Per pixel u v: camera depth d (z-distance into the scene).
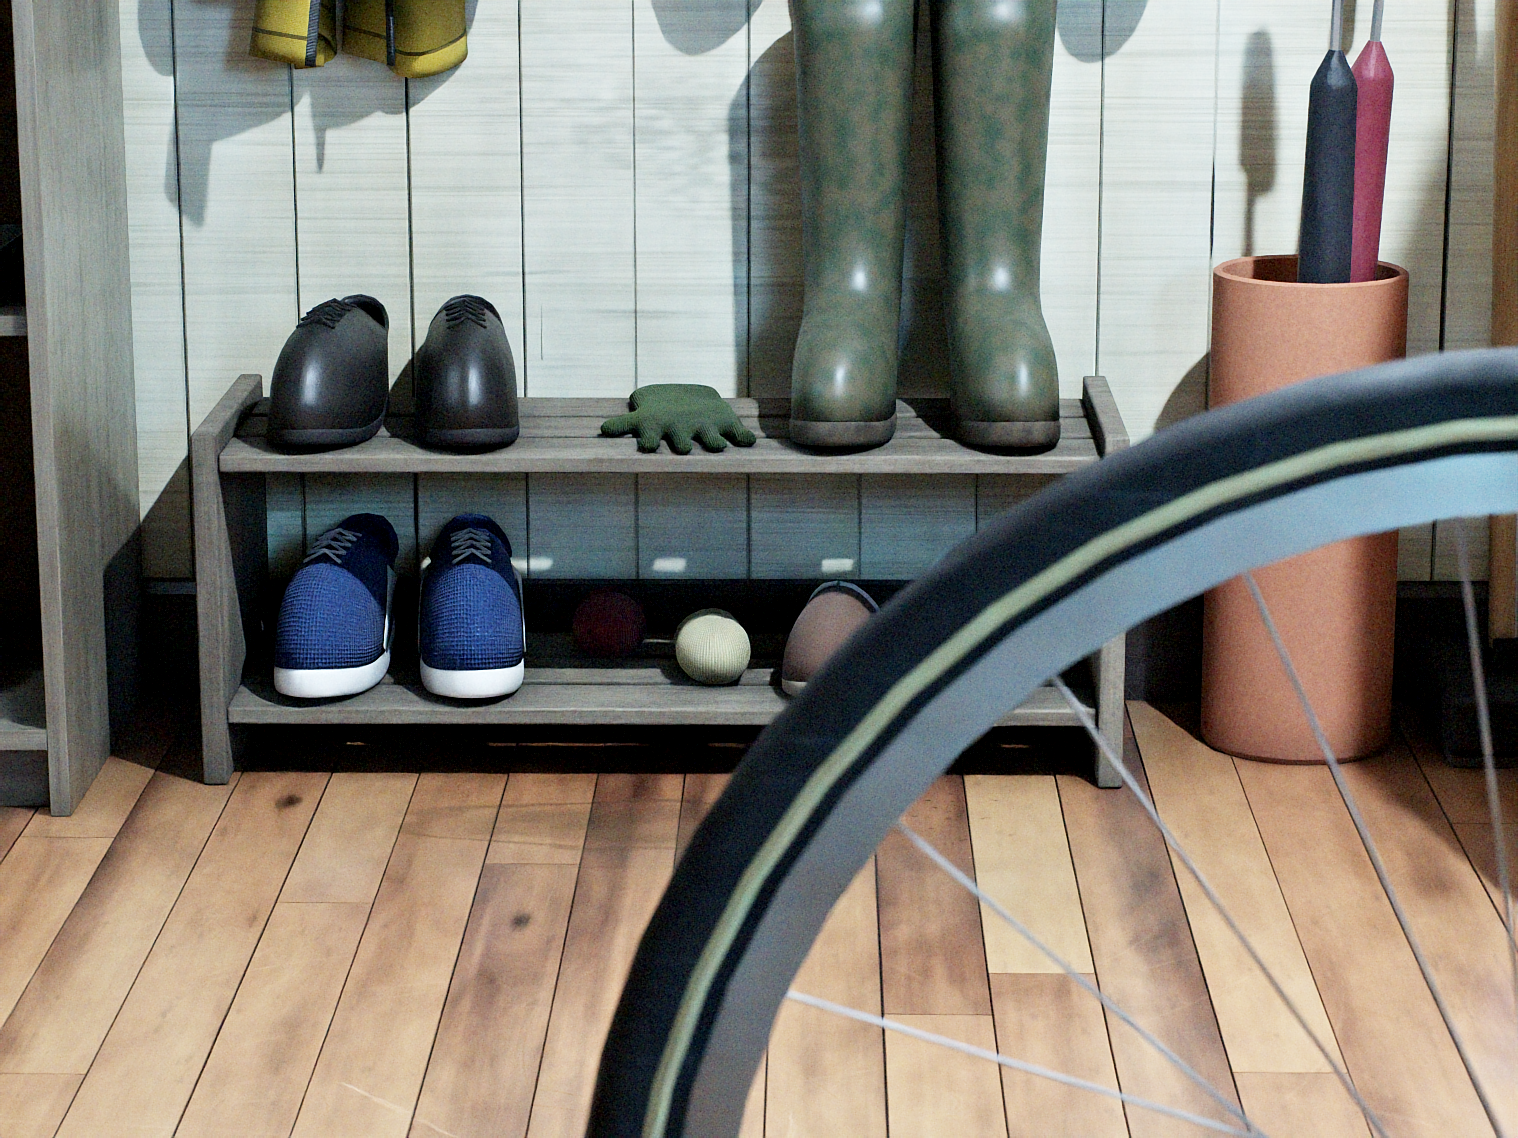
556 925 2.986
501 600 3.361
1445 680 3.435
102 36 3.400
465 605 3.340
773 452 3.302
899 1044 2.729
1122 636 3.309
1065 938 2.954
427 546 3.620
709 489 3.602
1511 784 3.355
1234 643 3.413
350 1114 2.600
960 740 1.305
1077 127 3.513
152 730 3.529
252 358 3.580
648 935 1.330
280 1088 2.648
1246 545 1.287
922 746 1.307
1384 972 2.877
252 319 3.571
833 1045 2.728
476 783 3.363
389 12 3.394
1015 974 2.874
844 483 3.598
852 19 3.344
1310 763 3.411
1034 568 1.283
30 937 2.960
